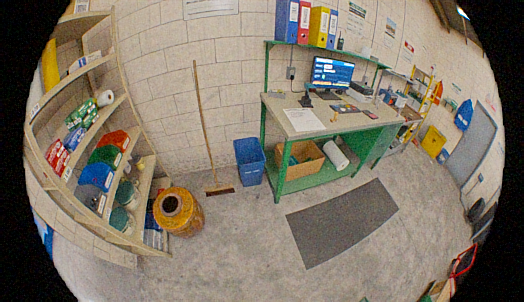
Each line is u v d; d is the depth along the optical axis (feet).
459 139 4.076
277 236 3.983
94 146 2.234
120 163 2.221
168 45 2.568
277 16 2.659
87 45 1.162
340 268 3.043
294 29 2.458
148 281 2.225
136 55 2.340
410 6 2.082
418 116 4.958
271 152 5.852
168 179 4.828
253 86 4.066
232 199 4.893
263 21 2.855
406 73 5.033
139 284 1.998
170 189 3.357
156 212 2.835
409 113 4.947
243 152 5.563
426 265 1.825
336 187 5.305
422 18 2.357
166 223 2.691
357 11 2.797
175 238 3.600
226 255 3.458
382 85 5.248
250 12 2.617
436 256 1.800
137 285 1.933
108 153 2.195
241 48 3.236
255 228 4.165
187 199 3.217
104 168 1.819
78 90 1.384
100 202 1.353
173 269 2.821
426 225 3.221
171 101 3.582
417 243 2.813
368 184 5.292
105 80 2.239
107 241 1.714
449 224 2.519
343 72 3.753
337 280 2.763
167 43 2.523
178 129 4.237
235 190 5.170
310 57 3.826
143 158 3.899
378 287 2.169
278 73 3.979
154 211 2.855
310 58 3.849
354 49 3.830
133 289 1.738
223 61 3.344
